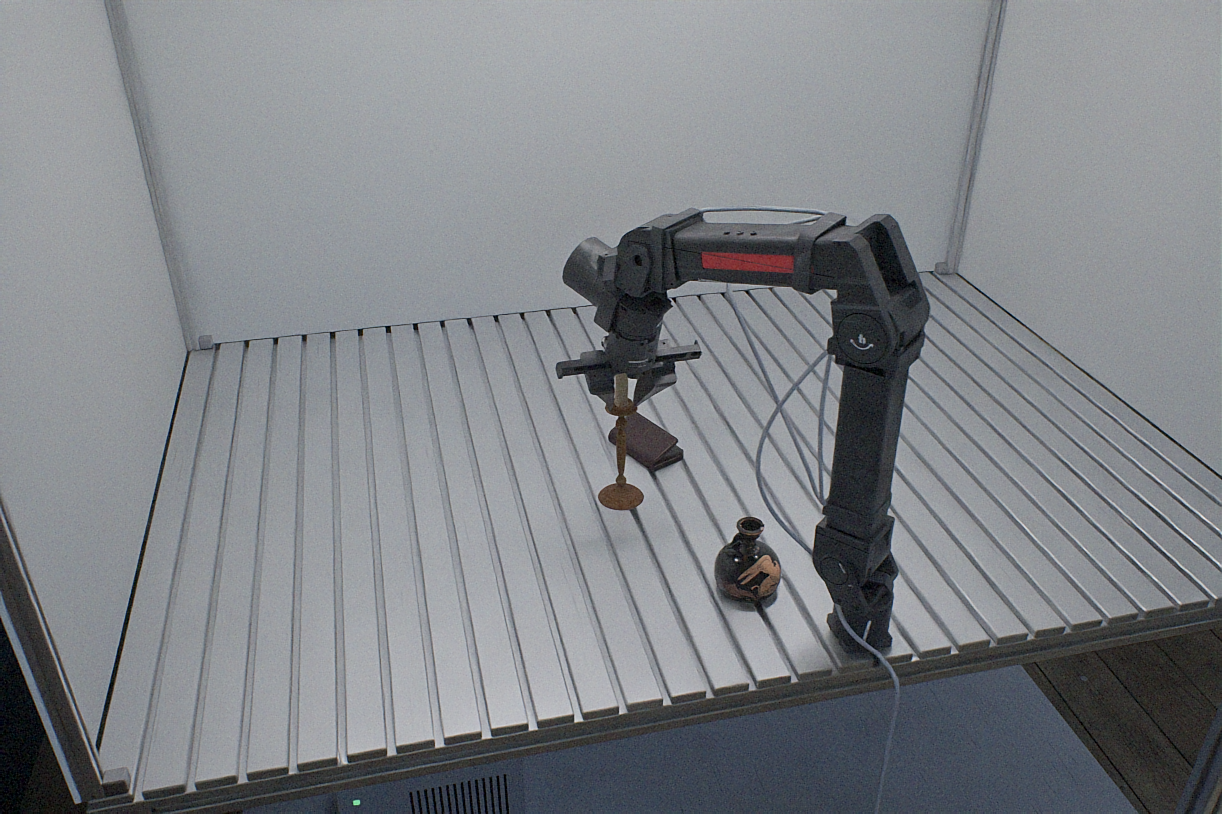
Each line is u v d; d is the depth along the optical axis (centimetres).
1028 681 187.9
